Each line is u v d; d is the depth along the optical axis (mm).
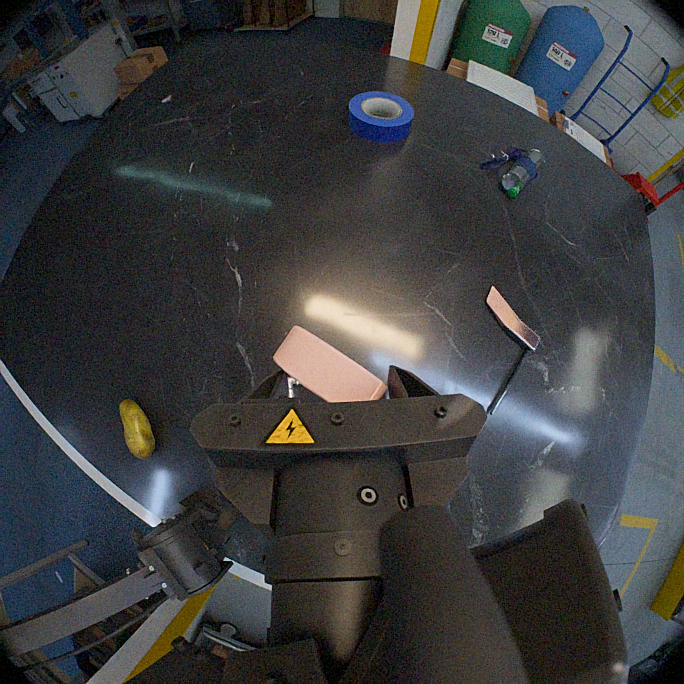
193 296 476
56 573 873
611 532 999
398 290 483
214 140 546
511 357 465
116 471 414
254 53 632
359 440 98
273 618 70
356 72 603
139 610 755
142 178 528
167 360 455
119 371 449
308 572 74
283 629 63
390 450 114
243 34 1711
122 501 406
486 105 593
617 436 436
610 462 426
